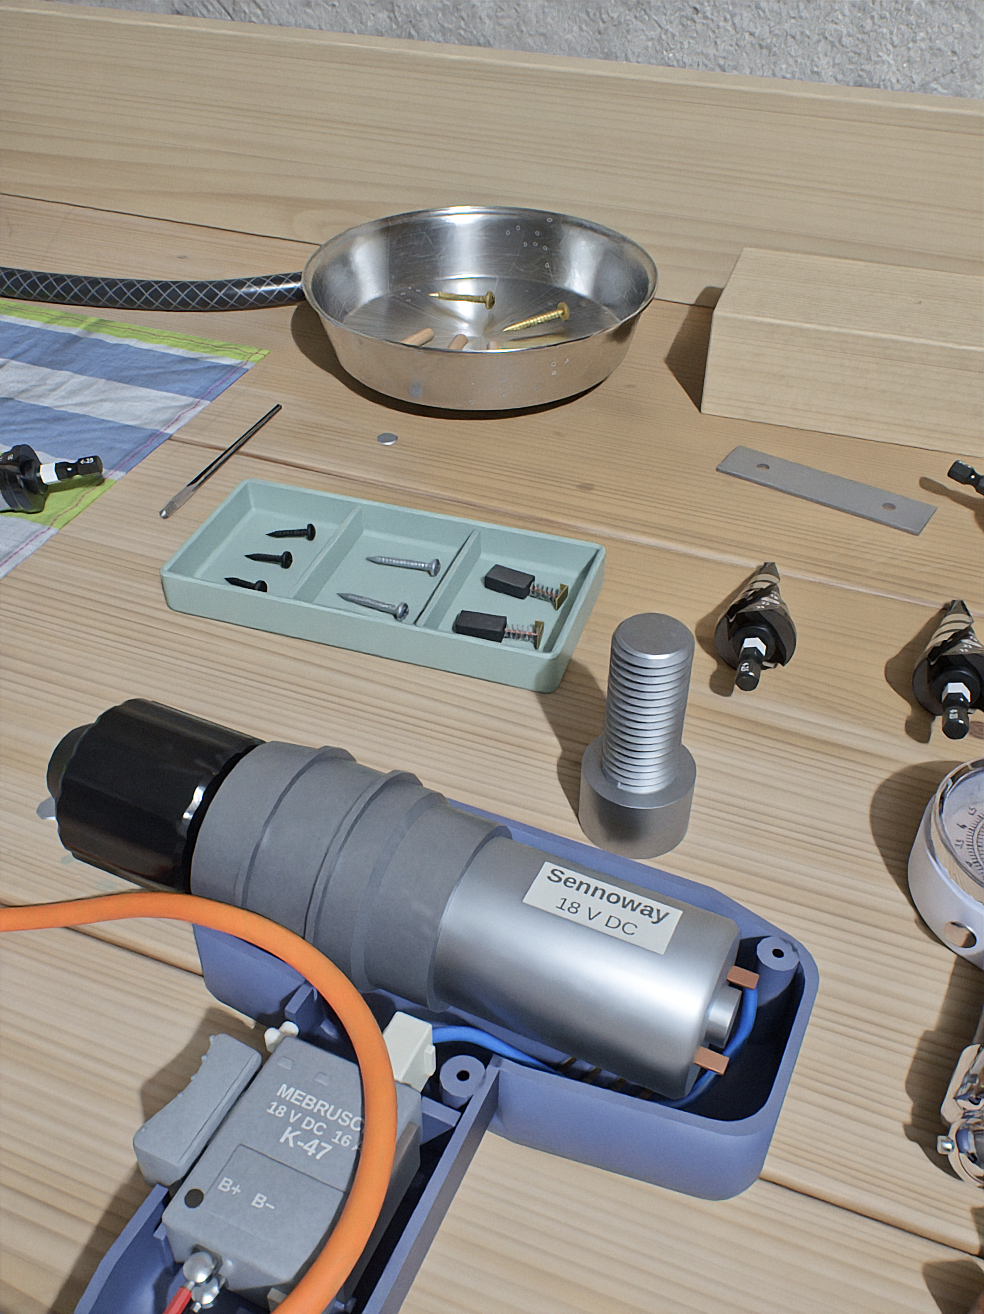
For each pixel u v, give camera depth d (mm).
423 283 567
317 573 394
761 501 447
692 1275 236
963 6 482
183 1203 203
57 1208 246
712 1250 240
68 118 641
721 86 512
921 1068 271
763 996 260
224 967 262
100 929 300
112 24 598
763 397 483
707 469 464
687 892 272
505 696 365
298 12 584
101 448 474
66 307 575
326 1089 221
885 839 322
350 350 479
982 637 387
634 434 485
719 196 540
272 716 358
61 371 523
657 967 232
